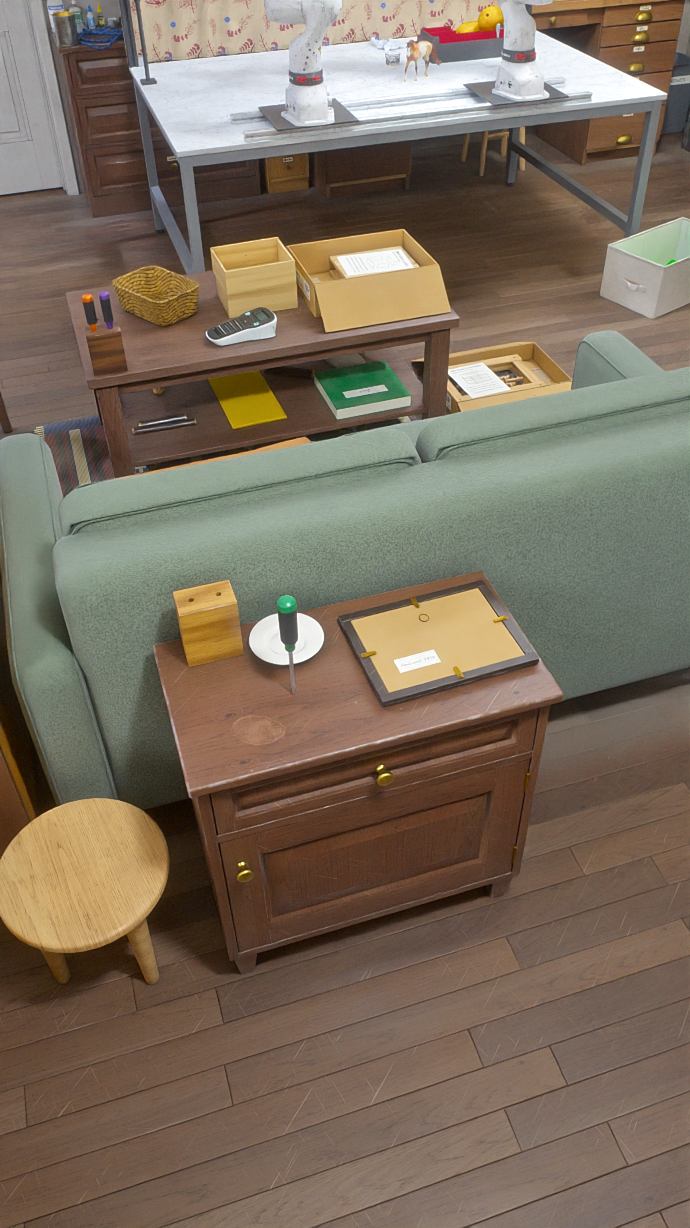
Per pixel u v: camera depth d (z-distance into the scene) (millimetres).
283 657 1572
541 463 1743
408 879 1781
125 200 4762
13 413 3400
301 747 1450
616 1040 1730
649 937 1875
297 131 3348
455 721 1481
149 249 4457
